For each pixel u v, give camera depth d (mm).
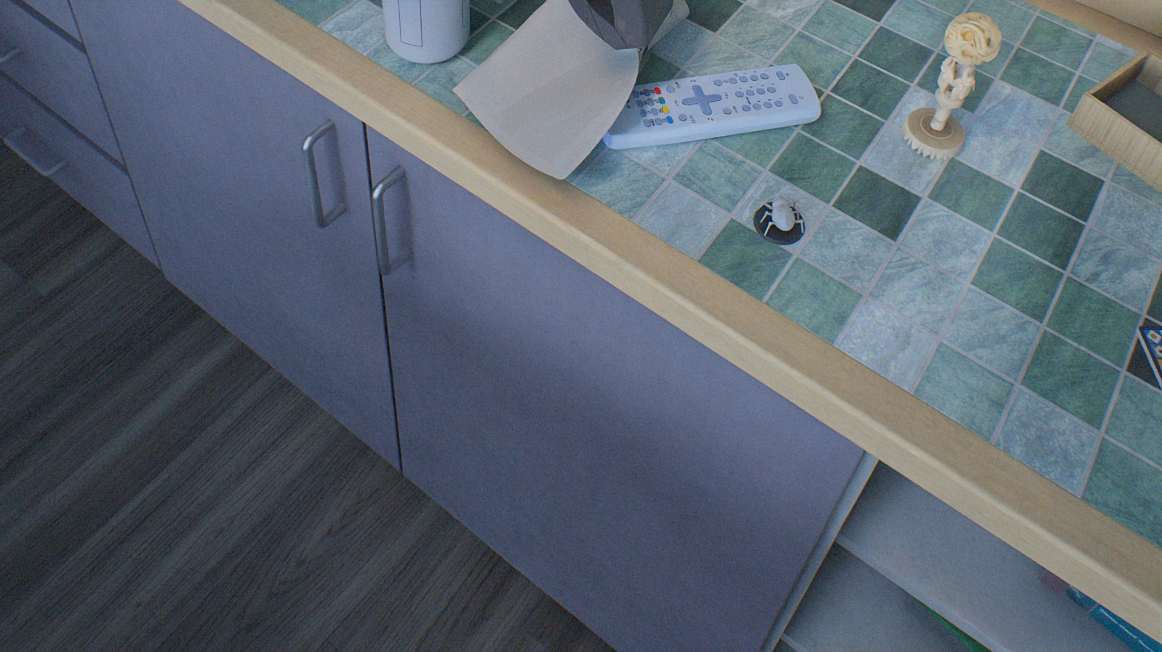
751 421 829
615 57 916
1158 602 619
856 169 851
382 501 1509
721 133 859
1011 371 724
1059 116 910
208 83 1131
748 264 777
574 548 1198
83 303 1715
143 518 1472
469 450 1236
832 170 849
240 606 1397
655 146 857
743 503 906
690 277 767
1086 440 690
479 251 956
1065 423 698
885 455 700
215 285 1501
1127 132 856
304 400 1614
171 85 1199
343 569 1438
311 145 981
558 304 919
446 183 926
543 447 1101
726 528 949
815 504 836
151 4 1112
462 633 1389
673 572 1069
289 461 1544
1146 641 833
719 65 932
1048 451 683
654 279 764
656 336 848
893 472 953
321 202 1115
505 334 1014
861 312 752
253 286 1400
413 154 935
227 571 1428
